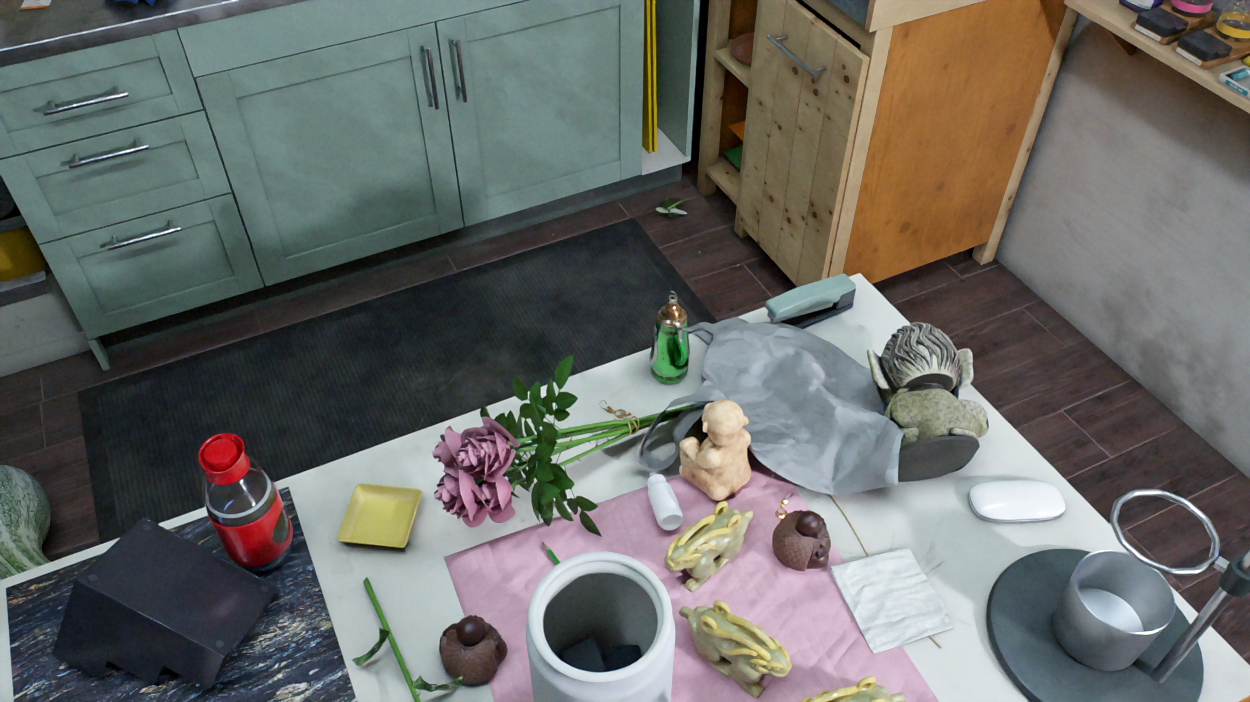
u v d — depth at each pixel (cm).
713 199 313.4
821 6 227.9
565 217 308.0
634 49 272.9
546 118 275.9
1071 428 247.9
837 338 147.2
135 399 257.5
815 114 239.6
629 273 289.1
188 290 260.8
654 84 293.8
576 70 270.0
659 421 131.9
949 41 224.1
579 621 105.9
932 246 273.4
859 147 233.8
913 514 125.6
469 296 283.1
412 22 239.7
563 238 301.4
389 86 248.8
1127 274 250.3
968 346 267.9
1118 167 242.5
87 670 110.6
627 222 305.4
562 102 274.8
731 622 109.2
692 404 136.2
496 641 109.8
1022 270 283.8
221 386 260.3
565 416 120.2
